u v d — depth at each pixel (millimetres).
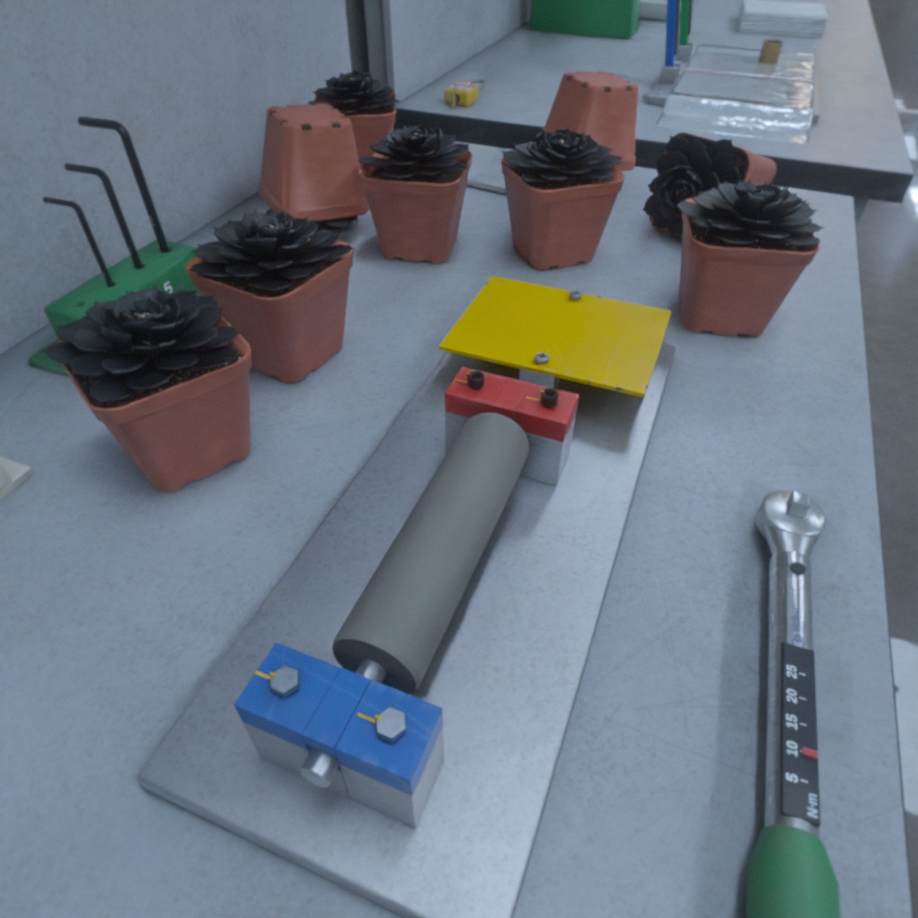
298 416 454
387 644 253
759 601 345
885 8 5452
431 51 1034
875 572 359
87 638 328
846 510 391
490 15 1213
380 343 519
